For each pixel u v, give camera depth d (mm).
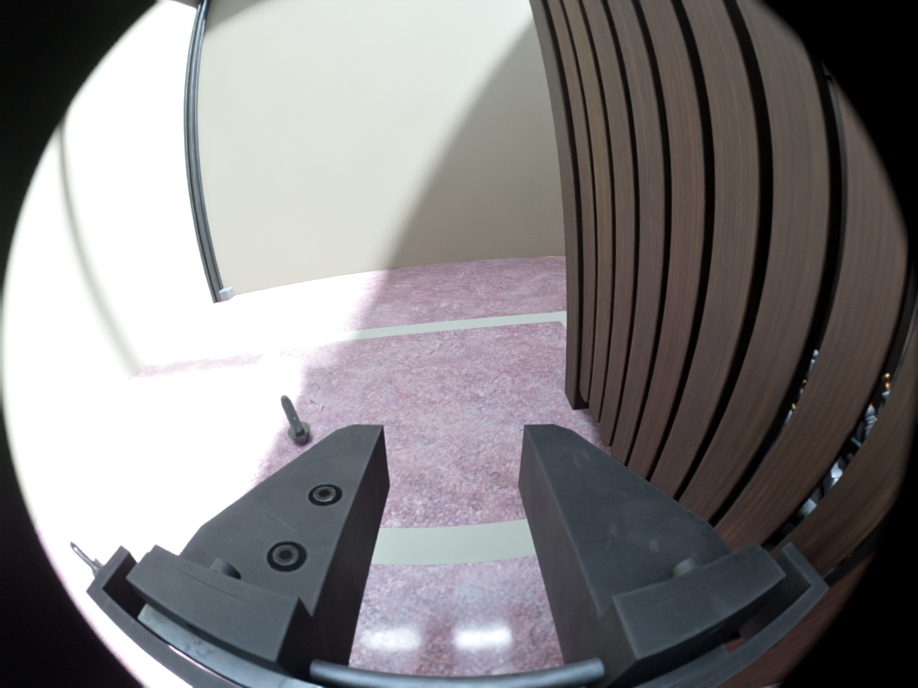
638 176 117
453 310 464
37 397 128
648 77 77
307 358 379
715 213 73
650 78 76
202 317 582
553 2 110
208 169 515
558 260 656
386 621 129
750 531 59
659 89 77
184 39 258
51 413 157
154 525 153
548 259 665
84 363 250
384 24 405
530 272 592
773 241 51
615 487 70
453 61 467
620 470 77
